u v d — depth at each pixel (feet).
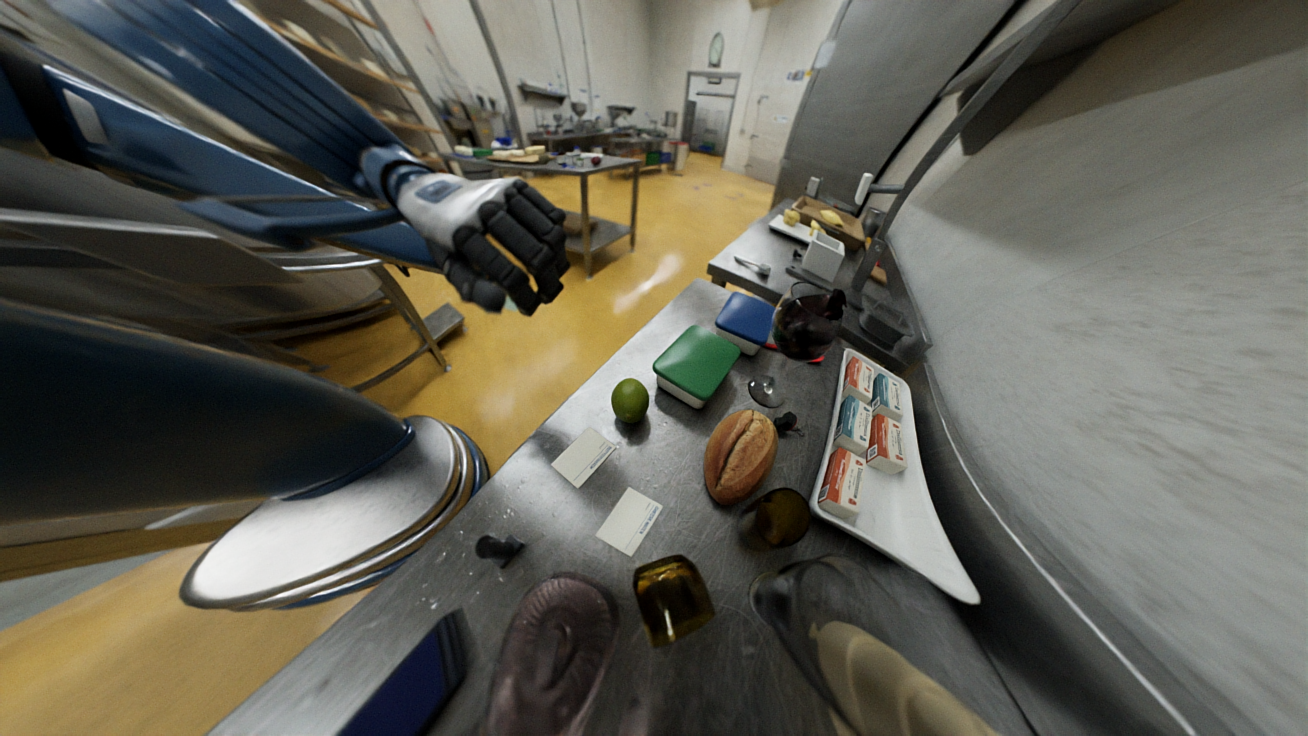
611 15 14.650
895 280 2.693
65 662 2.639
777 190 9.018
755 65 15.247
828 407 1.596
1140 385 1.093
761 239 3.053
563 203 11.413
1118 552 0.960
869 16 5.837
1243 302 1.113
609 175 15.688
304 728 0.718
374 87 9.308
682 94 18.236
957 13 5.545
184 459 1.898
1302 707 0.823
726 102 24.883
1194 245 1.274
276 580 2.128
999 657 0.874
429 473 2.672
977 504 0.993
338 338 5.086
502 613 0.794
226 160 1.219
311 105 0.694
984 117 2.911
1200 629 0.882
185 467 1.919
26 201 2.346
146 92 7.872
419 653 0.723
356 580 2.396
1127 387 1.103
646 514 1.131
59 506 1.824
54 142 1.131
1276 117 1.447
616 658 0.747
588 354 5.465
